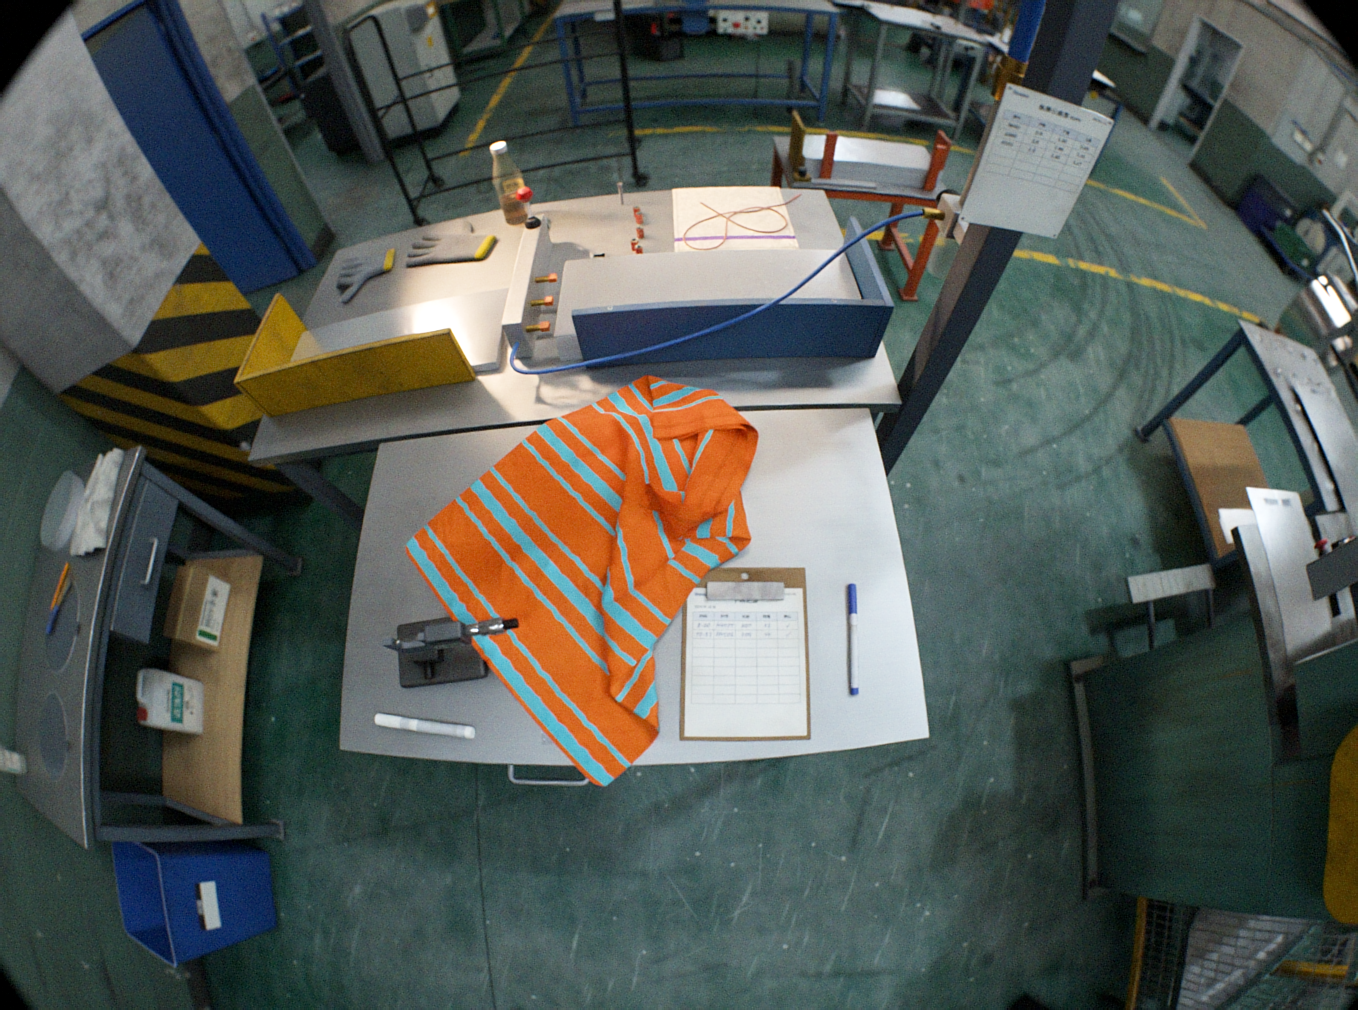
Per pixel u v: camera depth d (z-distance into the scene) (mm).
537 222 917
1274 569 746
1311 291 1402
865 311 778
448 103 2883
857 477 761
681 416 797
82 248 565
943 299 666
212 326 1153
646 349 822
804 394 855
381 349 776
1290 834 485
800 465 770
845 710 638
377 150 2779
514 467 778
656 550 718
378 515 758
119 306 756
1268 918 646
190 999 837
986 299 619
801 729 627
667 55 3265
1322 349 1485
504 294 948
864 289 849
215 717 1273
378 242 1092
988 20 3099
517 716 644
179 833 851
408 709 645
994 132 383
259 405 845
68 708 629
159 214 806
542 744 630
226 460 1415
